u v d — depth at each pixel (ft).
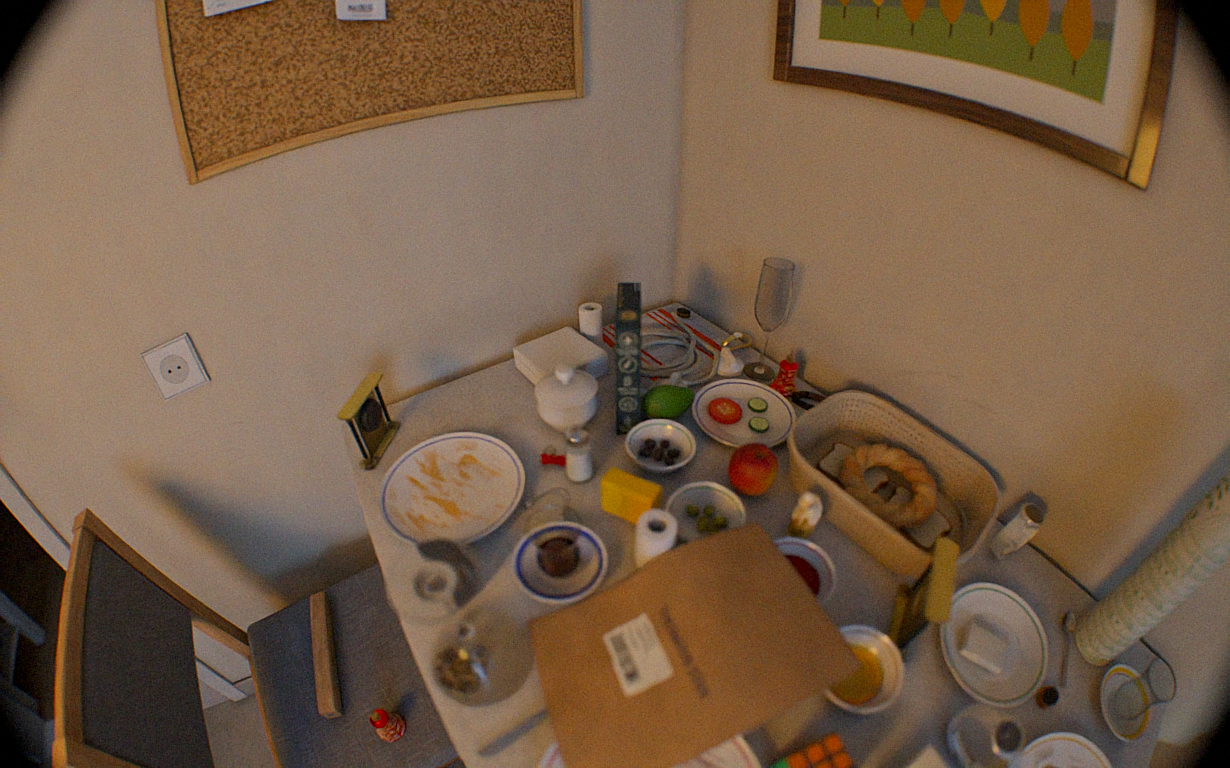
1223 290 0.736
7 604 2.286
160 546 2.127
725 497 1.975
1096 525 1.422
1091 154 1.016
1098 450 1.371
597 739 1.211
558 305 3.105
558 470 2.218
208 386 1.986
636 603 1.556
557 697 1.344
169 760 1.018
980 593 1.526
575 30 2.083
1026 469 1.717
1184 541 0.842
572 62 2.201
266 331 2.071
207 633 1.988
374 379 2.220
